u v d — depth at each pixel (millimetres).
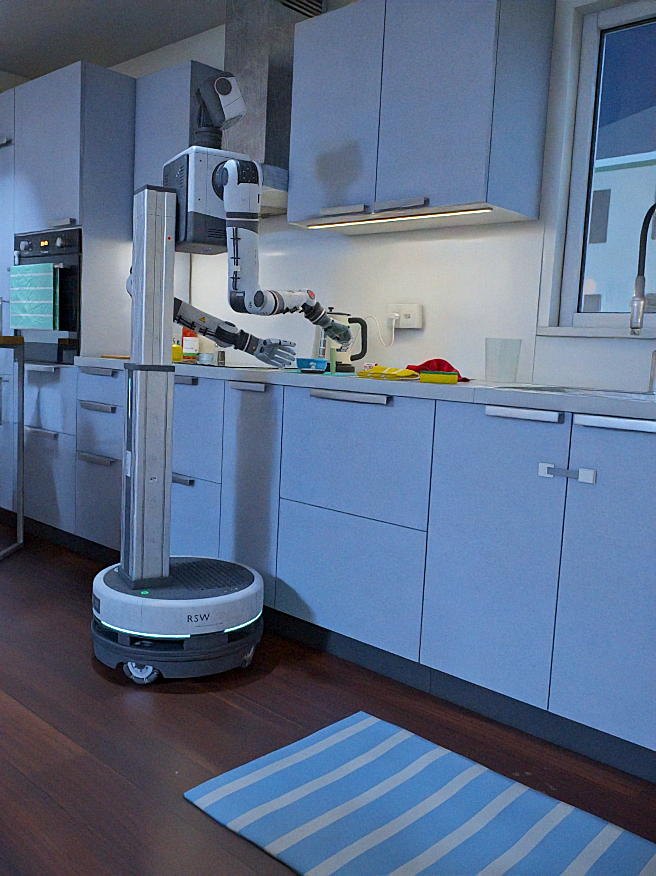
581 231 2582
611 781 1876
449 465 2149
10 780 1758
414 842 1596
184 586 2373
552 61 2539
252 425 2687
